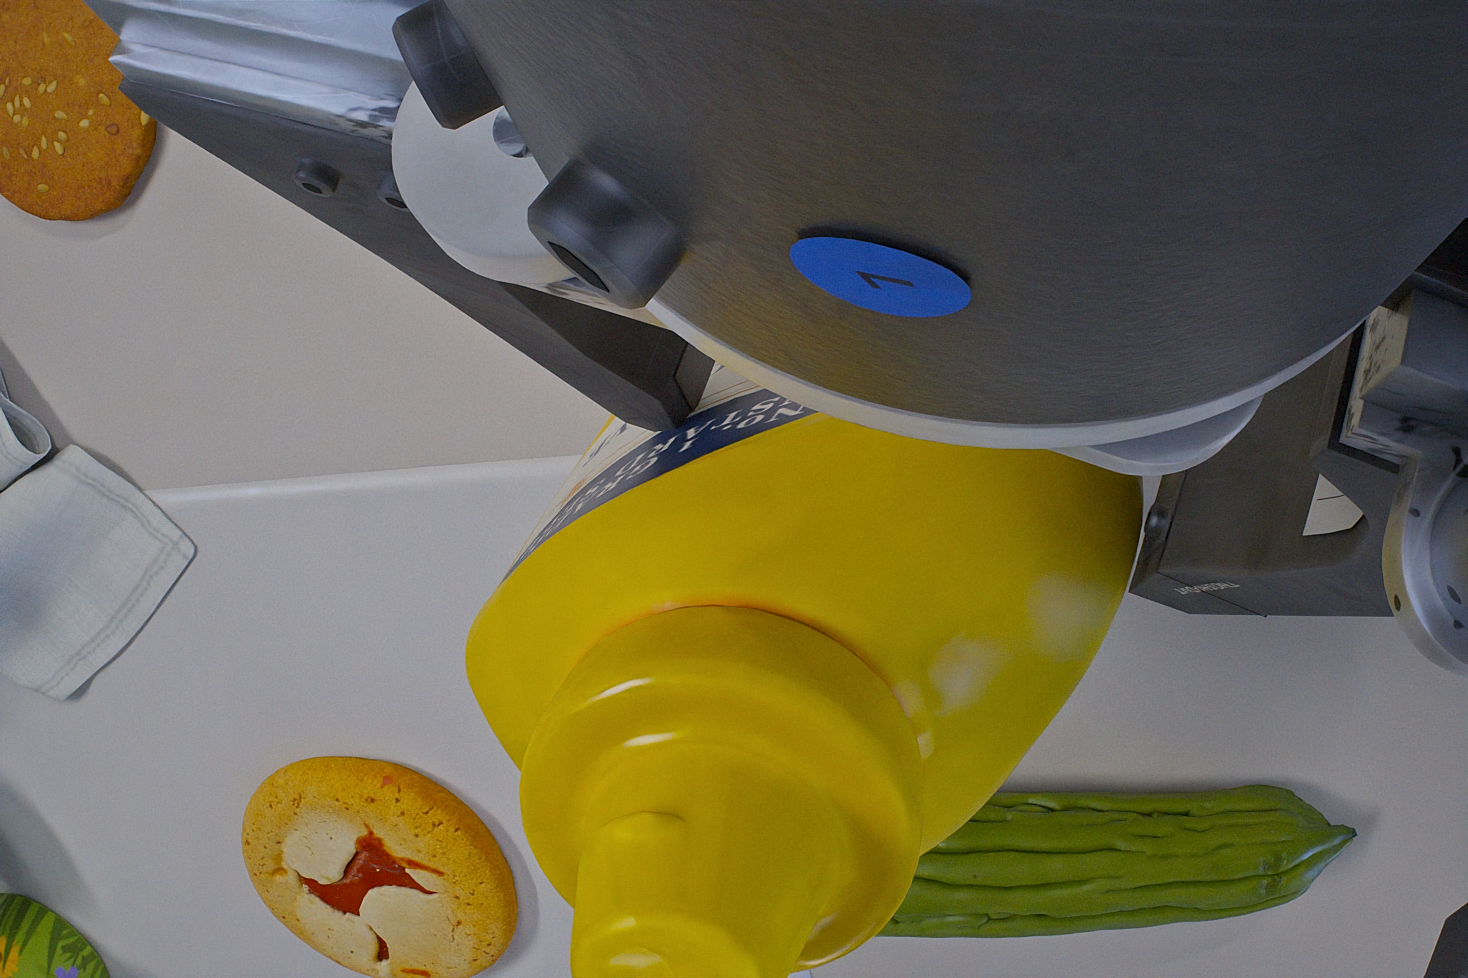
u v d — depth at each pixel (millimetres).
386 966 377
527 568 144
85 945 424
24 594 349
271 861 365
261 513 325
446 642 333
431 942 366
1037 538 137
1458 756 298
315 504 321
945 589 132
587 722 120
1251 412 66
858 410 61
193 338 306
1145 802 300
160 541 334
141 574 341
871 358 52
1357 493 91
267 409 312
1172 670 301
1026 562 136
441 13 53
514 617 145
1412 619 79
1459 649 77
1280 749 306
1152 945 340
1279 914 329
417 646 335
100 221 296
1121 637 299
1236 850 286
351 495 318
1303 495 122
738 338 58
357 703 348
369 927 372
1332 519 114
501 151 69
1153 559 148
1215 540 135
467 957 367
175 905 405
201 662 352
